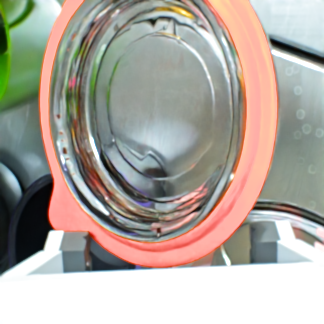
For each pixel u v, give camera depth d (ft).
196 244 0.811
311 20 1.491
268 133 0.762
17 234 1.396
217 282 0.665
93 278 0.683
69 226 0.887
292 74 1.517
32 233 1.464
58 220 0.894
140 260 0.845
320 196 1.537
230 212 0.789
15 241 1.393
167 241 0.811
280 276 0.669
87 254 0.846
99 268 1.638
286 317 0.611
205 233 0.798
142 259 0.844
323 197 1.535
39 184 1.353
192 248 0.813
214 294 0.648
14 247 1.391
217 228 0.797
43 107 0.889
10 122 1.713
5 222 1.618
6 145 1.725
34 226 1.469
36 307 0.645
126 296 0.653
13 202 1.642
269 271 0.677
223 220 0.793
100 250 1.674
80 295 0.658
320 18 1.485
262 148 0.766
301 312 0.617
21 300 0.656
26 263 0.779
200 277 0.675
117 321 0.619
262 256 0.808
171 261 0.827
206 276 0.676
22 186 1.728
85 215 0.875
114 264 1.669
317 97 1.509
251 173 0.774
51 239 0.832
